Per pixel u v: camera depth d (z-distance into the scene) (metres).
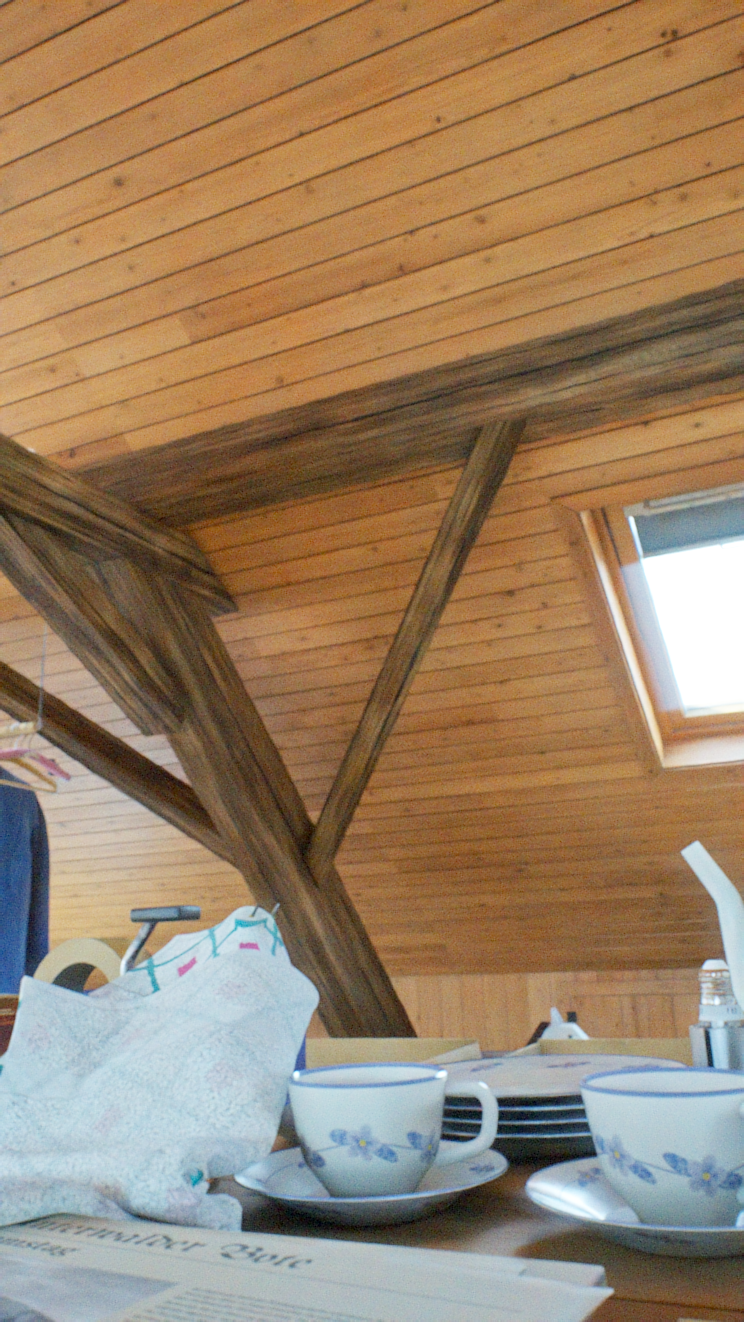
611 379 2.476
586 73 2.160
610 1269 0.420
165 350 2.825
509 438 2.652
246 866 3.562
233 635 3.579
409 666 3.141
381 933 4.821
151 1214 0.444
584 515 2.981
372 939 4.877
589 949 4.570
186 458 3.000
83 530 2.793
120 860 4.813
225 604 3.414
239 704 3.418
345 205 2.450
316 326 2.687
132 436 3.055
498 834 4.097
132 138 2.435
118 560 2.953
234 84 2.307
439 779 3.923
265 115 2.340
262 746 3.511
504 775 3.830
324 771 4.027
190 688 3.165
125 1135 0.537
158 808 3.728
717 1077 0.503
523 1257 0.441
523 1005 4.795
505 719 3.613
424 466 2.858
